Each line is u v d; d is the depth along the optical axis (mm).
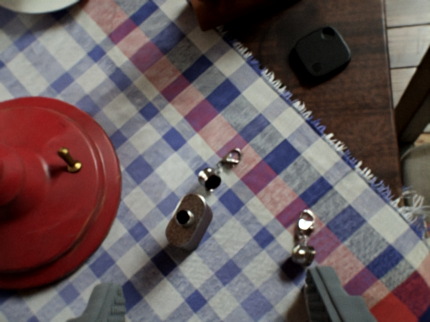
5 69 518
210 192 471
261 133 477
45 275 460
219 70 494
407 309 430
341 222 453
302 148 470
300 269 449
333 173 462
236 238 460
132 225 473
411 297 432
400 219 448
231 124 482
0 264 455
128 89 500
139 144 487
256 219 461
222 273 455
